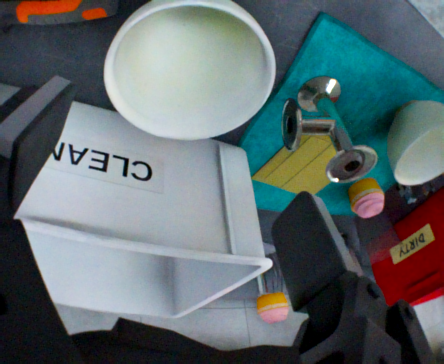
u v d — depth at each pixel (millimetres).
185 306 430
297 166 406
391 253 642
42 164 71
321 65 285
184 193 287
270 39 259
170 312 465
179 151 315
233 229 291
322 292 80
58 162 233
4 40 206
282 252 101
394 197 541
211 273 381
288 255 98
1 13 166
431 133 351
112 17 220
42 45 224
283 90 309
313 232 92
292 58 278
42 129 57
